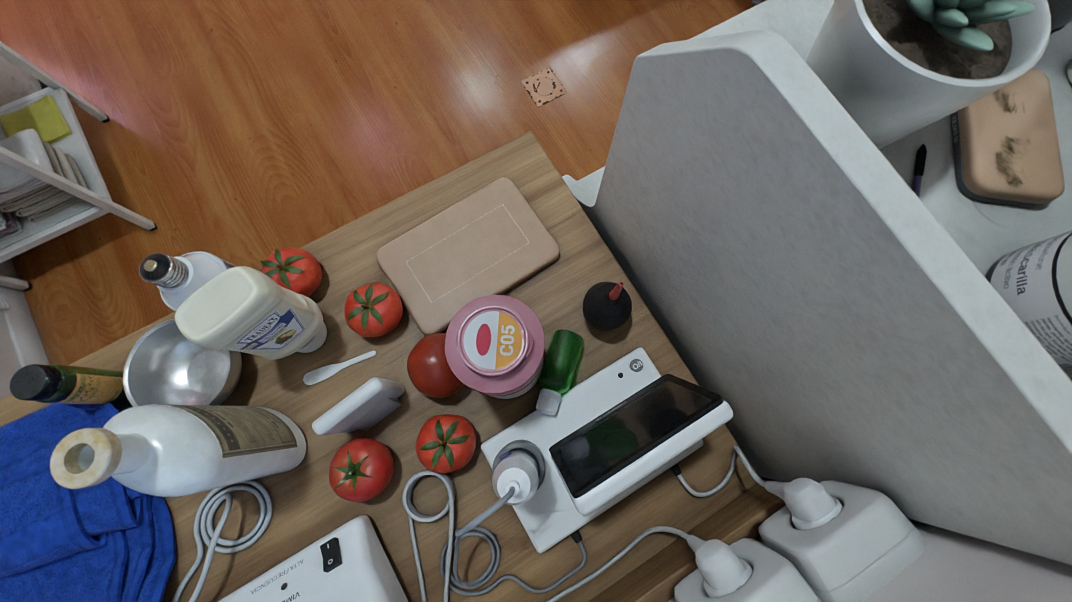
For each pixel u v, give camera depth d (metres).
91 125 1.471
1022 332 0.194
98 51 1.536
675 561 0.414
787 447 0.408
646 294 0.530
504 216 0.517
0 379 1.158
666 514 0.462
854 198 0.213
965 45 0.216
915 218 0.205
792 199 0.248
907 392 0.246
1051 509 0.205
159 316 1.336
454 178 0.541
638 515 0.461
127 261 1.371
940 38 0.235
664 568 0.414
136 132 1.471
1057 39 0.331
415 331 0.497
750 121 0.246
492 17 1.621
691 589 0.323
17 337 1.249
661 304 0.504
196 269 0.393
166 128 1.478
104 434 0.279
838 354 0.280
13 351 1.227
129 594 0.407
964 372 0.208
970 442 0.226
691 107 0.284
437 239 0.508
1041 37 0.222
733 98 0.248
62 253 1.370
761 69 0.222
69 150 1.276
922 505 0.283
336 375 0.483
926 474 0.265
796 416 0.365
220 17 1.583
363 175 1.462
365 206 1.438
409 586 0.439
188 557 0.439
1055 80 0.323
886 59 0.219
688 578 0.339
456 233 0.510
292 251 0.472
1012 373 0.190
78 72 1.515
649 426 0.364
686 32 1.634
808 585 0.286
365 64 1.559
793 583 0.281
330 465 0.428
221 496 0.444
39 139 1.154
